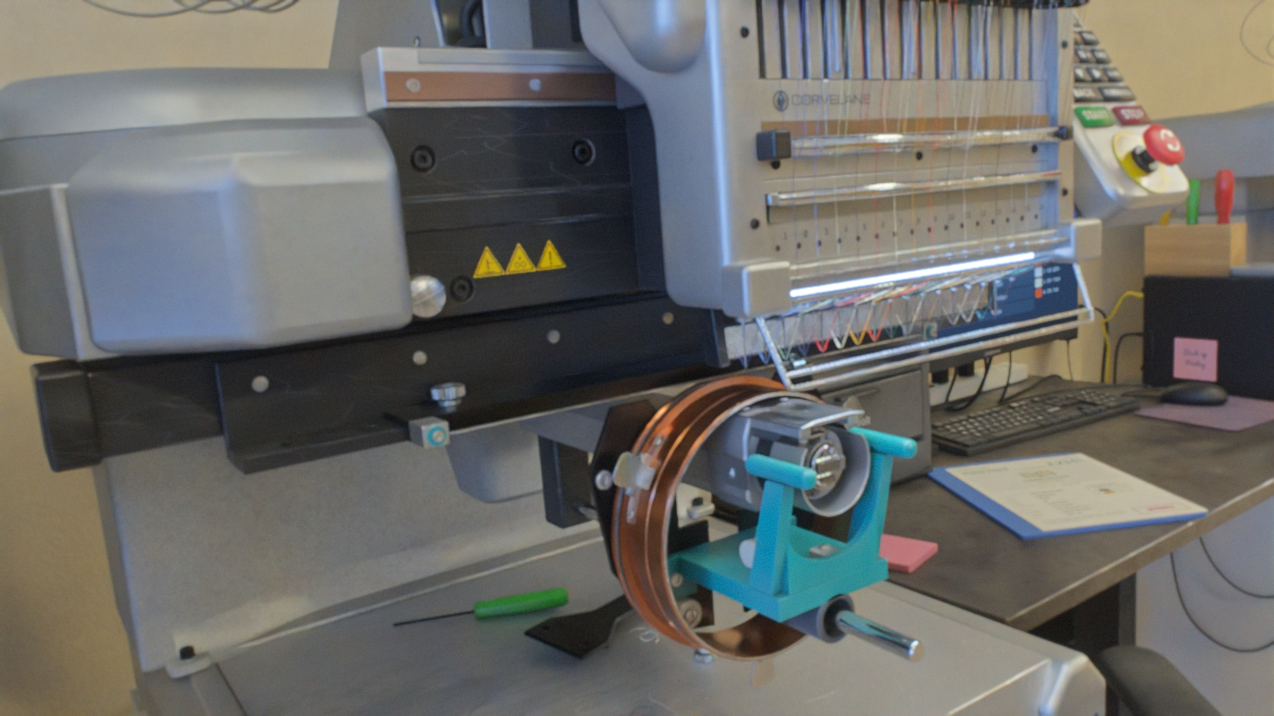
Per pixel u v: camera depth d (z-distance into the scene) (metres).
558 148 0.550
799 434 0.523
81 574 1.147
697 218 0.474
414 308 0.501
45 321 0.465
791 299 0.465
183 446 0.827
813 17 0.483
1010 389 1.969
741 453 0.561
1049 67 0.593
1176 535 1.164
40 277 0.460
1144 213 0.663
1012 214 0.588
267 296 0.440
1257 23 2.787
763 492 0.560
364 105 0.516
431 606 0.925
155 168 0.434
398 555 0.980
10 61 1.060
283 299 0.443
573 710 0.718
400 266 0.473
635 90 0.541
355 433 0.509
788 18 0.474
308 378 0.518
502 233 0.536
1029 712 0.723
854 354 1.506
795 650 0.784
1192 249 1.851
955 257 0.536
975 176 0.549
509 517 1.048
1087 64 0.694
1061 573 1.068
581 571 0.984
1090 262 2.381
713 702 0.714
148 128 0.464
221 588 0.858
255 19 1.204
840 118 0.500
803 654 0.777
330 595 0.937
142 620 0.820
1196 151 2.096
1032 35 0.583
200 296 0.438
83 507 1.142
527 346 0.590
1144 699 0.943
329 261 0.453
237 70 0.499
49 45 1.080
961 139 0.528
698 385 0.600
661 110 0.484
